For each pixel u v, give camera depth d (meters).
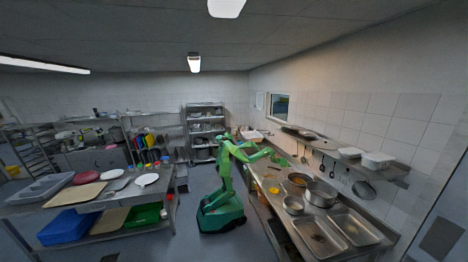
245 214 2.357
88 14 0.785
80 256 1.834
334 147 1.372
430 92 0.857
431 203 0.905
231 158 4.232
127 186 1.867
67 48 1.371
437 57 0.817
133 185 1.883
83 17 0.815
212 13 0.645
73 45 1.289
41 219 2.394
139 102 3.447
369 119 1.187
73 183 1.917
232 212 2.005
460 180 0.794
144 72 3.261
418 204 0.963
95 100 3.255
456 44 0.753
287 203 1.504
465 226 0.797
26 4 0.680
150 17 0.840
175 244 1.938
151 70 3.101
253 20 0.922
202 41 1.301
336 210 1.346
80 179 1.915
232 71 3.631
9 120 6.370
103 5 0.704
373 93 1.137
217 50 1.631
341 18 0.937
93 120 3.381
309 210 1.418
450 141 0.806
